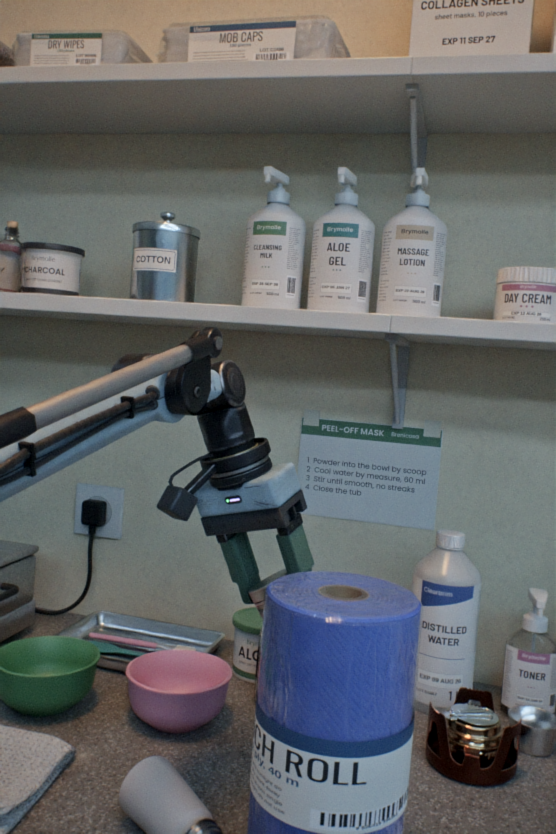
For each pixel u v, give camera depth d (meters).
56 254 1.063
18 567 1.065
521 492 1.057
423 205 0.972
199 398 0.617
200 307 0.938
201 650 1.097
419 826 0.711
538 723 0.905
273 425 1.142
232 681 1.002
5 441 0.408
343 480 1.116
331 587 0.616
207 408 0.708
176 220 1.171
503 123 1.007
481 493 1.070
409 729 0.573
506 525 1.063
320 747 0.542
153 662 0.921
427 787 0.780
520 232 1.047
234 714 0.909
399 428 1.087
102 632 1.138
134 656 1.057
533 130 1.026
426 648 0.946
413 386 1.089
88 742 0.818
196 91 0.973
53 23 1.213
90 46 0.993
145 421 0.593
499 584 1.067
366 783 0.545
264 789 0.569
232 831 0.682
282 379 1.137
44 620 1.172
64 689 0.847
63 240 1.220
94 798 0.717
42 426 0.437
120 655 1.056
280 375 1.137
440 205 1.072
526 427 1.052
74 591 1.233
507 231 1.051
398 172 1.086
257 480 0.697
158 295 1.022
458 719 0.822
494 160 1.053
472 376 1.068
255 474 0.704
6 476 0.457
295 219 1.003
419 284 0.957
